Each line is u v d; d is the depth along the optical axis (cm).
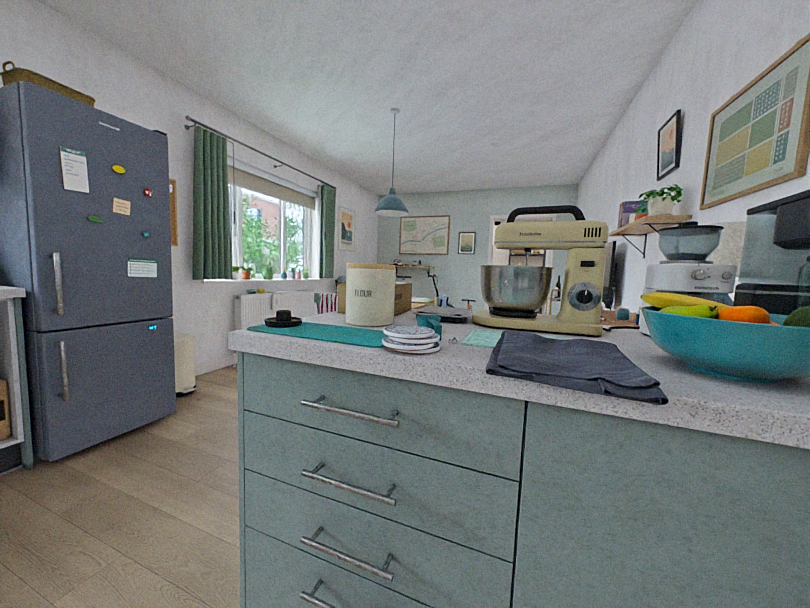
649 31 187.5
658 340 53.1
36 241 142.0
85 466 156.1
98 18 193.4
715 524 40.5
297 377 64.1
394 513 58.0
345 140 363.1
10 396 148.9
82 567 104.9
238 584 101.2
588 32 190.0
